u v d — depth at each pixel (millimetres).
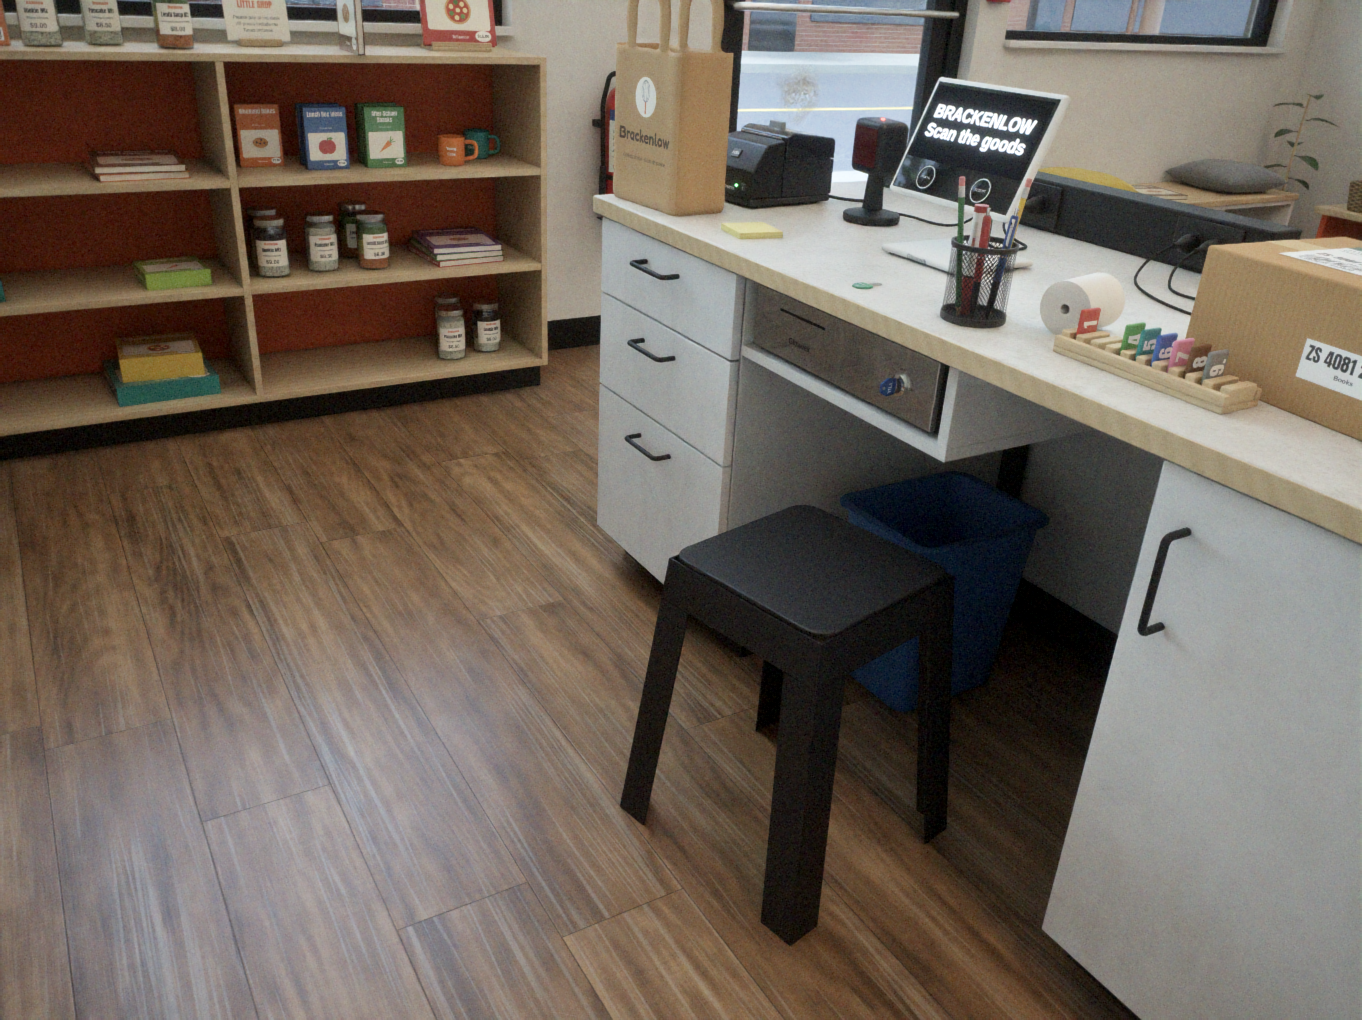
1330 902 1037
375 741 1780
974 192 1601
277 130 2788
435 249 3007
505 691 1920
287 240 3065
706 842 1611
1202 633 1103
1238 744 1091
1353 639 972
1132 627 1176
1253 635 1055
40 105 2652
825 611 1360
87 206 2786
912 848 1622
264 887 1491
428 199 3220
